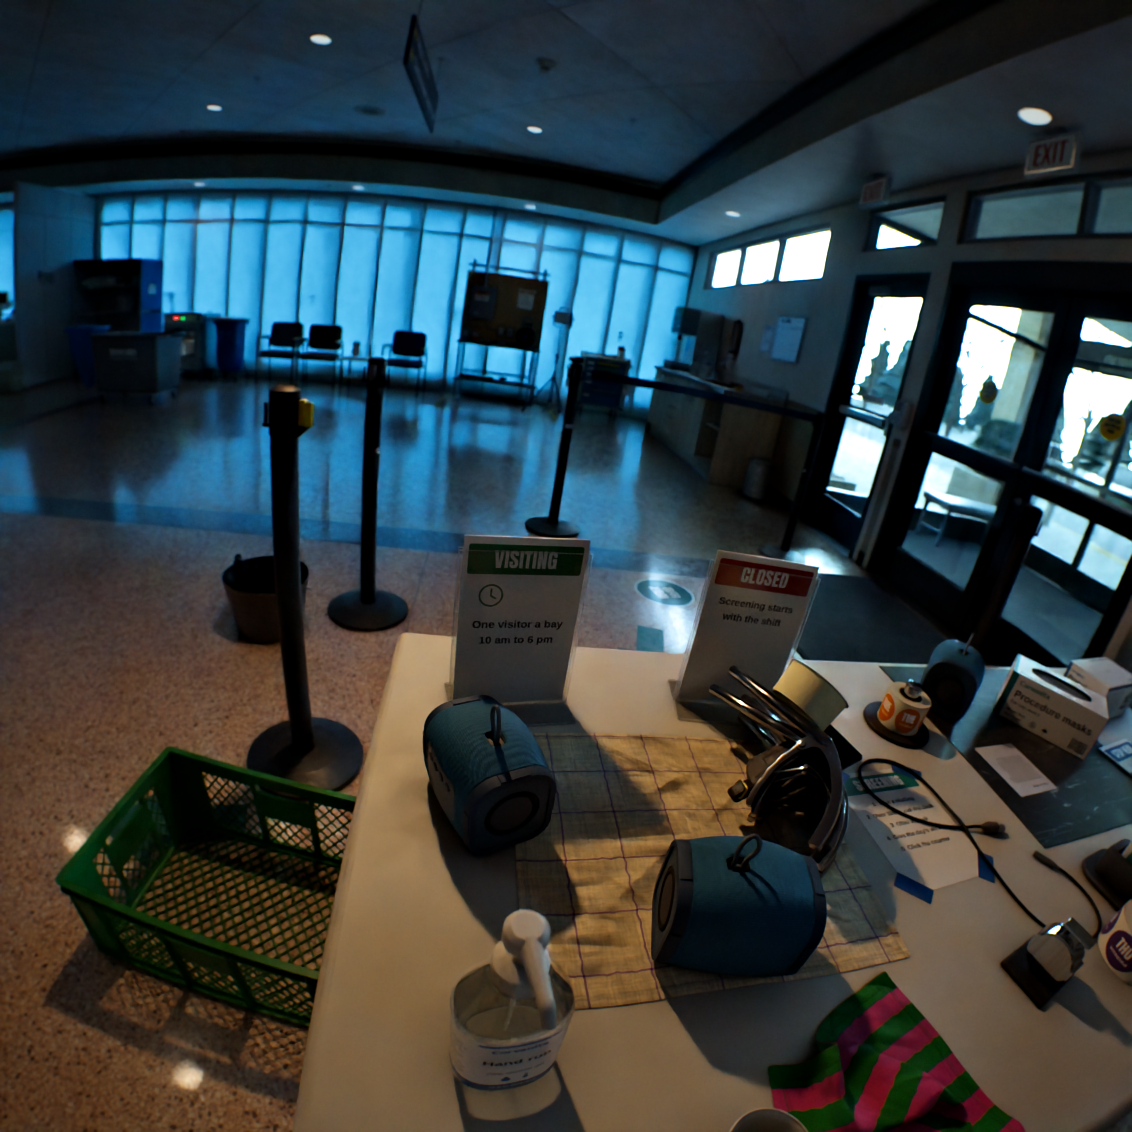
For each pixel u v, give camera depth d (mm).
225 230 6746
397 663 738
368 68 3808
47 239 5355
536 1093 304
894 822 593
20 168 5024
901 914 472
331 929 391
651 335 8341
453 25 3059
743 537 4047
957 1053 335
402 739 609
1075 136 1752
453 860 477
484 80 4023
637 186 6612
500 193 6506
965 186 2815
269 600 1828
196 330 6717
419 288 7602
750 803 537
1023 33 1421
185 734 1437
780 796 549
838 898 487
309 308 7464
